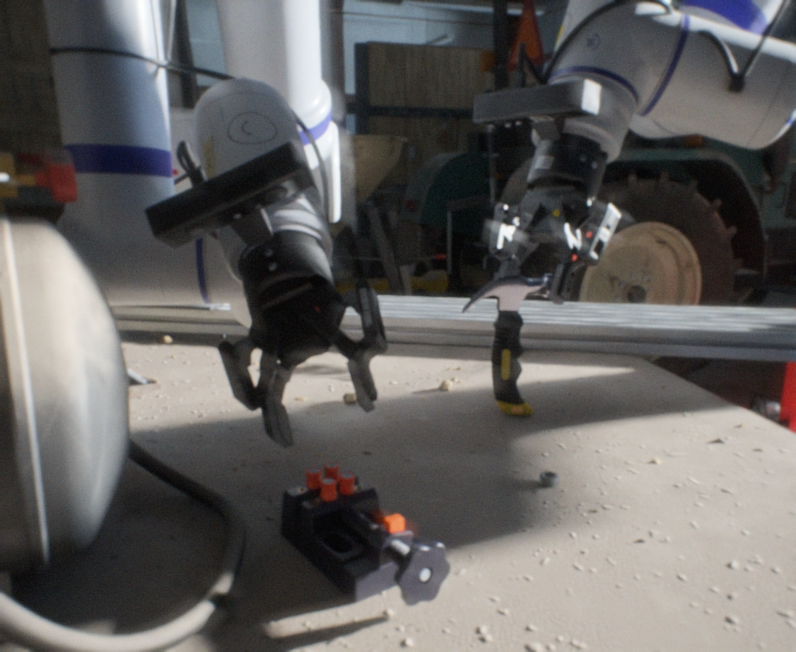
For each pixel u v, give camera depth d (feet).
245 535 1.632
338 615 1.429
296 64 3.177
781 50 2.459
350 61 33.691
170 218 1.778
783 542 1.734
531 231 2.477
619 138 2.438
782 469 2.130
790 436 2.380
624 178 10.514
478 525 1.771
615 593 1.512
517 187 10.240
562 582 1.545
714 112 2.496
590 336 3.366
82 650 1.176
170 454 2.189
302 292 1.931
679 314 3.557
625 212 10.136
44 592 1.525
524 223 2.479
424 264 13.776
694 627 1.418
